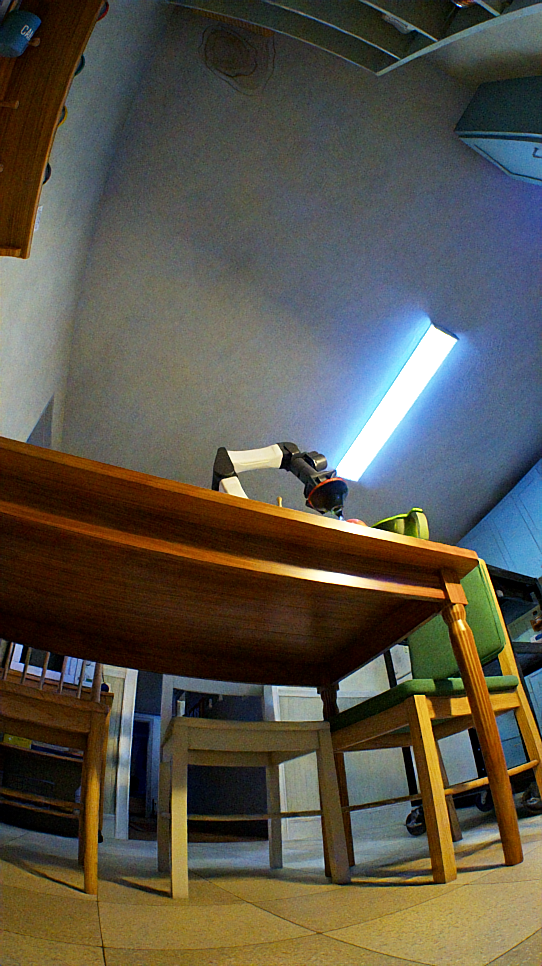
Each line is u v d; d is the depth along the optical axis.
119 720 2.127
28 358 1.422
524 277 1.873
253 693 1.379
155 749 6.799
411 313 2.054
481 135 1.088
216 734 0.873
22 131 0.537
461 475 2.986
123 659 1.104
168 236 1.689
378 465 2.854
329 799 0.816
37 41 0.364
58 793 1.645
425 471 2.928
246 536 0.795
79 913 0.348
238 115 1.300
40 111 0.515
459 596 0.903
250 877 0.800
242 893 0.612
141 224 1.627
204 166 1.463
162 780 1.030
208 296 1.934
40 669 1.786
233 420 2.504
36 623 1.051
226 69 1.131
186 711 5.181
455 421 2.608
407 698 0.806
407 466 2.880
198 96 1.215
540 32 0.487
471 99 1.114
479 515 3.365
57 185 1.005
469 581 1.290
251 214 1.650
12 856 0.616
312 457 1.335
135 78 1.055
